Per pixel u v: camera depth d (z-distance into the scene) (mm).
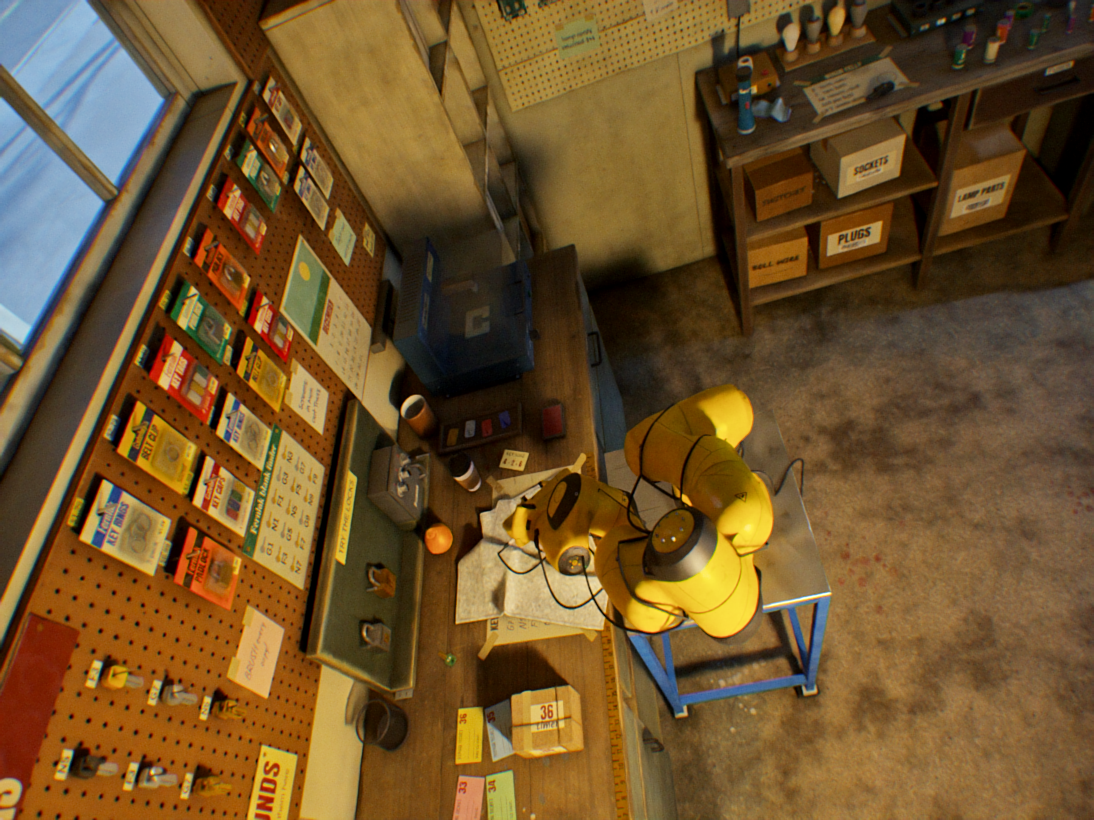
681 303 2982
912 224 2573
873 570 2093
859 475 2278
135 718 854
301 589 1252
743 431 1117
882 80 2012
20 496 838
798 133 2005
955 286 2563
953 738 1787
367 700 1428
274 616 1161
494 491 1618
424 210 1944
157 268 1077
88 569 832
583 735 1241
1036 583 1923
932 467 2209
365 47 1564
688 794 1923
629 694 1422
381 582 1413
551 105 2441
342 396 1552
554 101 2430
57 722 754
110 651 839
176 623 950
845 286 2736
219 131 1314
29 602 751
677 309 2970
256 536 1153
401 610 1499
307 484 1337
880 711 1878
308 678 1221
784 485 1395
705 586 827
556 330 1852
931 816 1712
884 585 2058
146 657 889
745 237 2340
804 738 1904
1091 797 1623
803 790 1836
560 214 2835
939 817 1705
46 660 754
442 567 1548
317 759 1224
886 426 2343
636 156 2635
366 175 1838
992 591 1950
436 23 1844
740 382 2648
